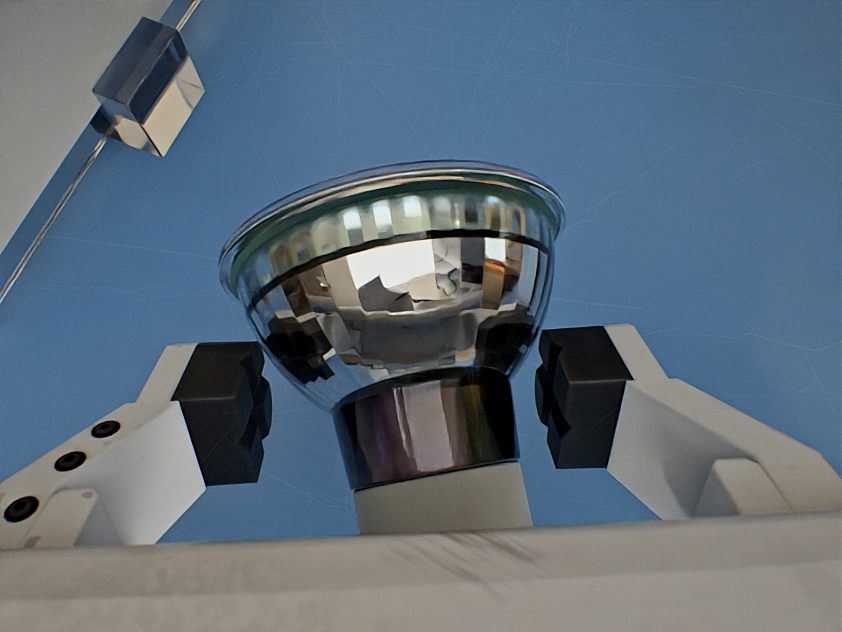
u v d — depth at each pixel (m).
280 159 0.191
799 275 0.185
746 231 0.189
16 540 0.061
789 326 0.180
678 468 0.079
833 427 0.172
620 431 0.087
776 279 0.184
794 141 0.199
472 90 0.201
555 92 0.202
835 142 0.200
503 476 0.088
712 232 0.188
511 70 0.204
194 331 0.174
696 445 0.075
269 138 0.193
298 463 0.164
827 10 0.216
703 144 0.198
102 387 0.168
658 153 0.196
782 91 0.205
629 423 0.085
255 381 0.095
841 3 0.217
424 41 0.206
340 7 0.209
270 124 0.194
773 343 0.178
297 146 0.192
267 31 0.205
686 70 0.206
